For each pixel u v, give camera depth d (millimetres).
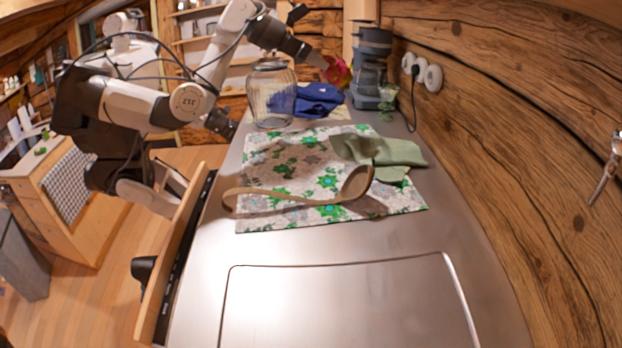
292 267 405
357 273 392
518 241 325
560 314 167
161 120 412
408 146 701
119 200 1527
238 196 544
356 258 415
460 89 519
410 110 863
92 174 588
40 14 923
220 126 975
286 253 427
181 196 849
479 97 446
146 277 935
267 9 531
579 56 150
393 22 887
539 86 258
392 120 873
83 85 307
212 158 2340
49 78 1746
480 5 355
